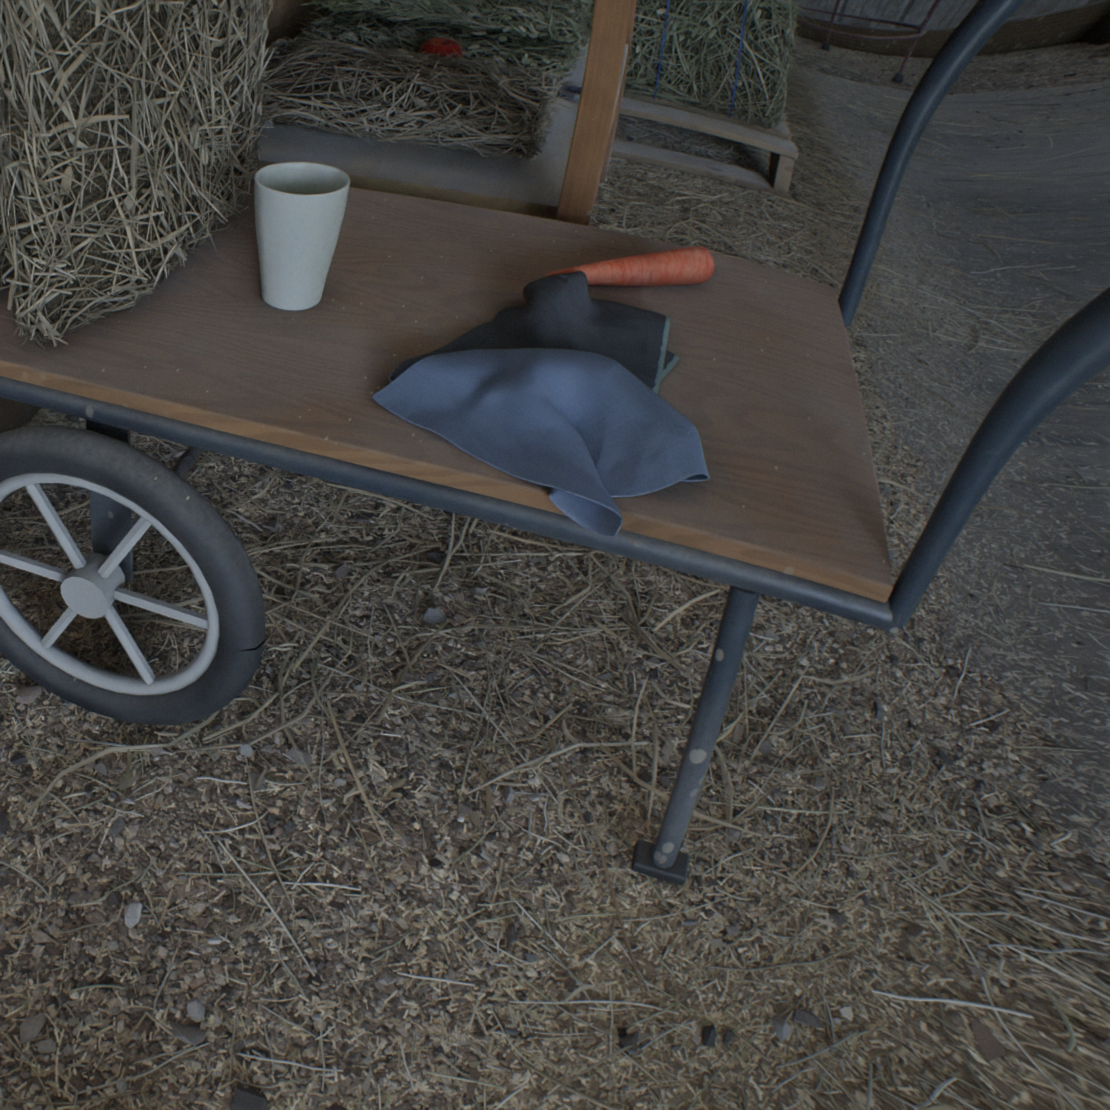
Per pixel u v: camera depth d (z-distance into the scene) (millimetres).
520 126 1299
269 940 817
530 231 1033
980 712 957
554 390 745
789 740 956
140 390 798
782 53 2050
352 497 1279
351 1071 730
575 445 709
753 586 655
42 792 932
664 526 661
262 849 883
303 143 1411
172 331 874
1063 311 1732
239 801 917
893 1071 682
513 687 1026
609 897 836
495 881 854
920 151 2603
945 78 777
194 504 788
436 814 909
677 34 2122
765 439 734
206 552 793
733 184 2177
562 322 827
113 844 889
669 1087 688
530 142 1269
